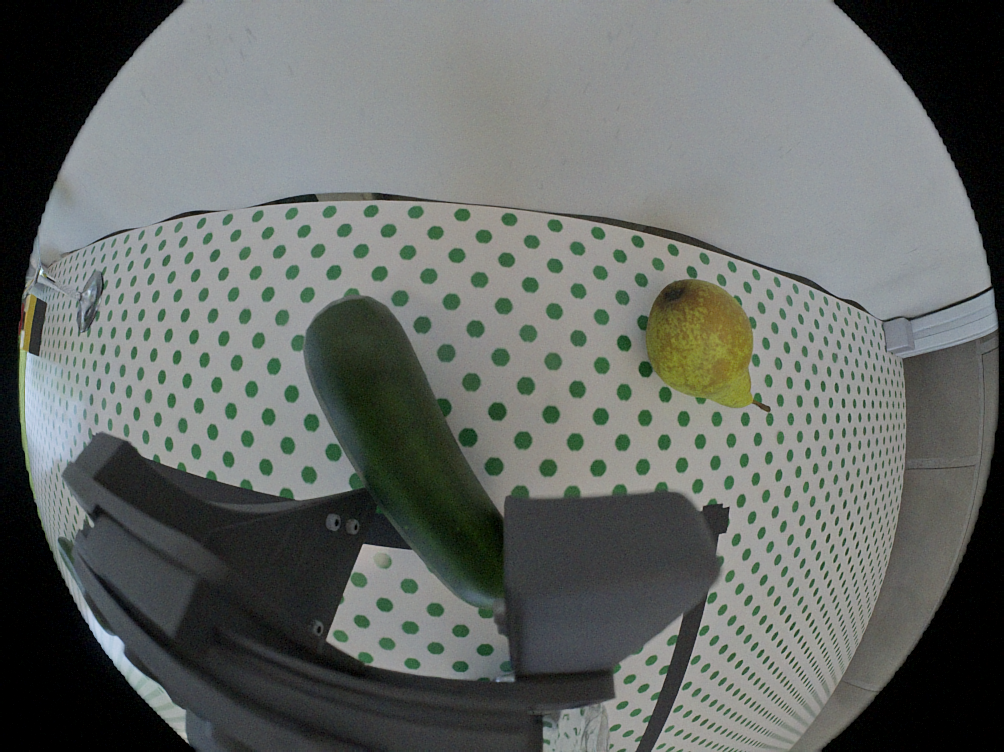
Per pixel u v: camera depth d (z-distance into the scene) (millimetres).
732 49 65
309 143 128
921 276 140
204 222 157
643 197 168
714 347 129
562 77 94
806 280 484
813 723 170
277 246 163
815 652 169
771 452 187
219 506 55
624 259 190
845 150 83
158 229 150
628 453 172
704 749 141
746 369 140
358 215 172
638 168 144
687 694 152
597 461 169
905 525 227
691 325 132
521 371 171
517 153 139
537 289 179
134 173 96
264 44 64
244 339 153
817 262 189
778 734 146
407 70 92
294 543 80
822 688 163
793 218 147
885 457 213
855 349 221
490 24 72
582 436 170
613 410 175
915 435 248
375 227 172
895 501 212
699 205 166
